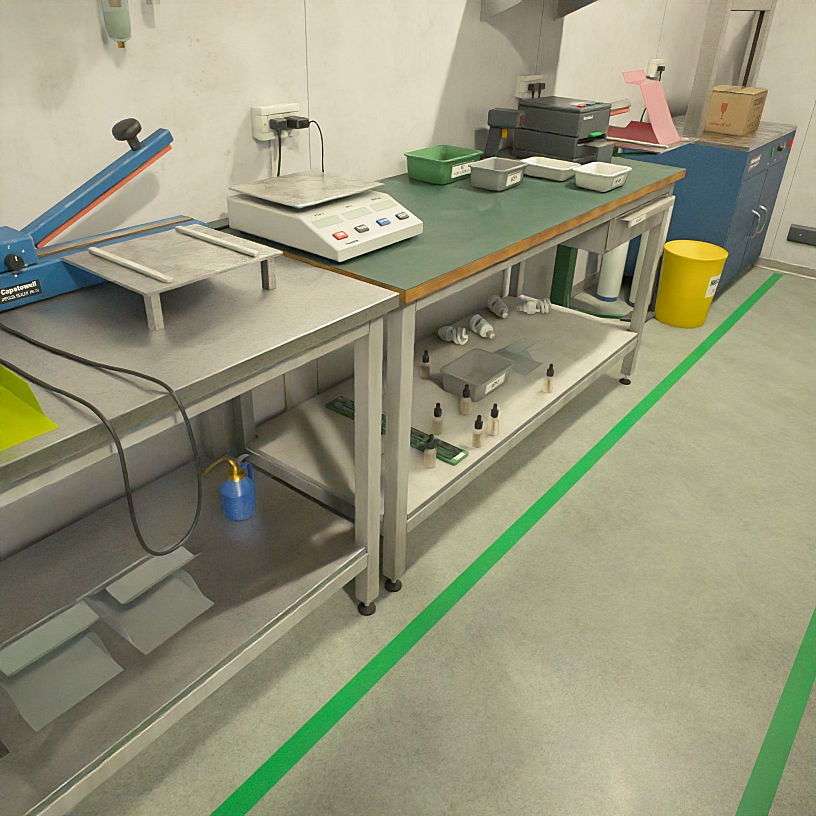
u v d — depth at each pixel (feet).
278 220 4.855
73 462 2.990
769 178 11.568
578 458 7.552
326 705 4.855
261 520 5.387
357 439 4.787
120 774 4.387
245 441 6.285
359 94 6.292
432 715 4.821
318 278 4.485
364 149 6.577
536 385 7.393
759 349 10.082
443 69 7.092
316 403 6.915
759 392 8.973
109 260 3.962
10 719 3.881
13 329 3.689
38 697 4.002
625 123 10.990
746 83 11.826
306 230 4.726
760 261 13.172
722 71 12.388
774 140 11.006
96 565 4.914
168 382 3.266
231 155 5.437
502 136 7.474
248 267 4.611
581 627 5.539
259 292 4.248
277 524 5.354
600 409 8.461
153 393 3.175
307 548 5.139
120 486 5.653
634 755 4.621
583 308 11.160
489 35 7.503
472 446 6.363
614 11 9.504
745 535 6.563
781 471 7.479
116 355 3.479
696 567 6.170
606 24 9.449
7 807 3.472
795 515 6.846
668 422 8.259
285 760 4.502
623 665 5.239
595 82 9.752
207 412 5.839
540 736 4.715
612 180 6.685
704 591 5.923
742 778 4.511
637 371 9.353
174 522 5.331
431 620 5.541
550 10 8.268
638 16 10.117
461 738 4.681
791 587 6.001
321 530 5.313
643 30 10.397
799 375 9.423
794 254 12.789
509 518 6.652
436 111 7.226
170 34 4.733
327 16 5.721
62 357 3.440
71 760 3.691
